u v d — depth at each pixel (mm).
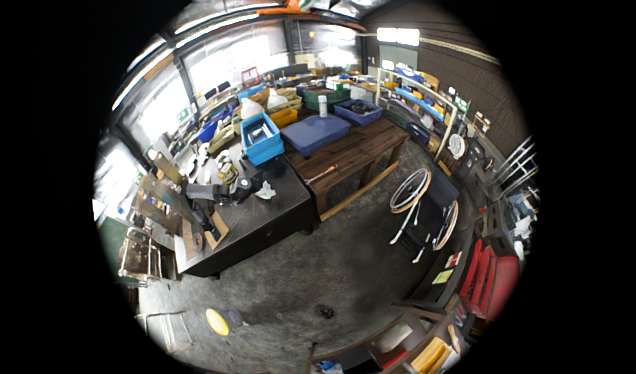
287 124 1233
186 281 745
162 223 422
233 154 1123
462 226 927
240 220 739
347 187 1551
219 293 826
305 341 547
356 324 663
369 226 1276
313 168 912
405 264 971
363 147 999
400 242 1067
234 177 910
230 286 927
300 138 955
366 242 1189
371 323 630
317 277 1045
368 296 861
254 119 1195
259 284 995
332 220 1353
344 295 910
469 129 1288
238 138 1287
